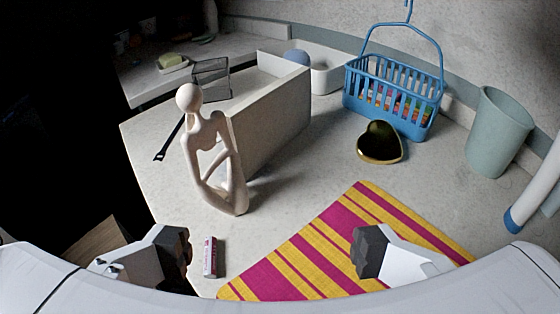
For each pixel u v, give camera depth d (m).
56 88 1.937
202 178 0.255
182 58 0.663
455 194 0.286
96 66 2.233
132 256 0.067
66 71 1.951
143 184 0.337
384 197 0.296
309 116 0.420
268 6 0.750
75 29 1.778
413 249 0.069
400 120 0.382
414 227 0.255
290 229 0.275
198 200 0.313
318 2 0.590
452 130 0.405
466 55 0.349
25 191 1.380
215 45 0.773
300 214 0.291
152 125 0.461
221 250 0.256
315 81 0.490
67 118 2.222
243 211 0.287
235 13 0.917
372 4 0.471
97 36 2.045
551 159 0.135
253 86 0.559
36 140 1.269
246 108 0.282
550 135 0.220
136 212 1.298
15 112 1.010
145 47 0.932
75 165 1.654
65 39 1.742
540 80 0.209
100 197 1.381
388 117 0.399
